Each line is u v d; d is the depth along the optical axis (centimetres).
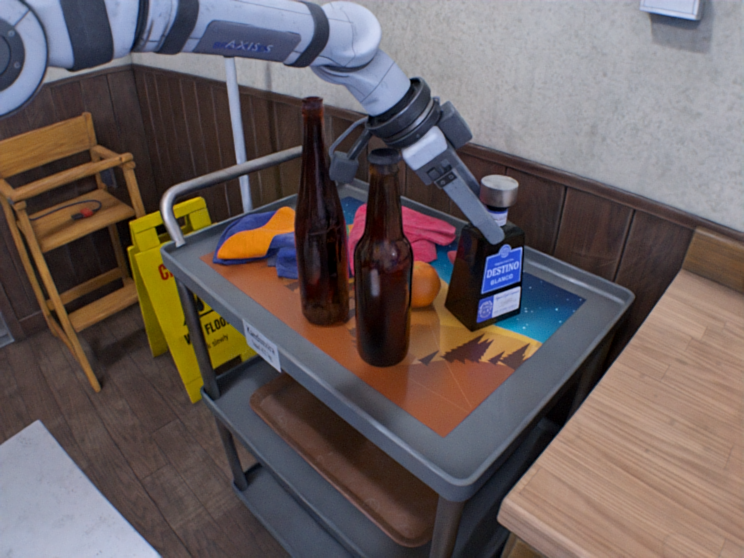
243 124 126.5
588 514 32.4
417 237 74.7
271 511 102.4
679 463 35.5
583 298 65.3
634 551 29.7
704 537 29.9
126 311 192.3
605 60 58.4
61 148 149.4
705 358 45.7
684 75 52.3
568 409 86.3
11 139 134.7
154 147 179.8
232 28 30.9
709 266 57.2
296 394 91.0
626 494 33.6
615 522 31.7
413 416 48.5
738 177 52.4
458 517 45.0
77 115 159.8
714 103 51.1
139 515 117.1
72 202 157.3
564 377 50.1
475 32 69.9
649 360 45.8
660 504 32.6
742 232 54.2
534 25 63.1
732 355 45.9
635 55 55.5
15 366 161.4
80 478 51.2
